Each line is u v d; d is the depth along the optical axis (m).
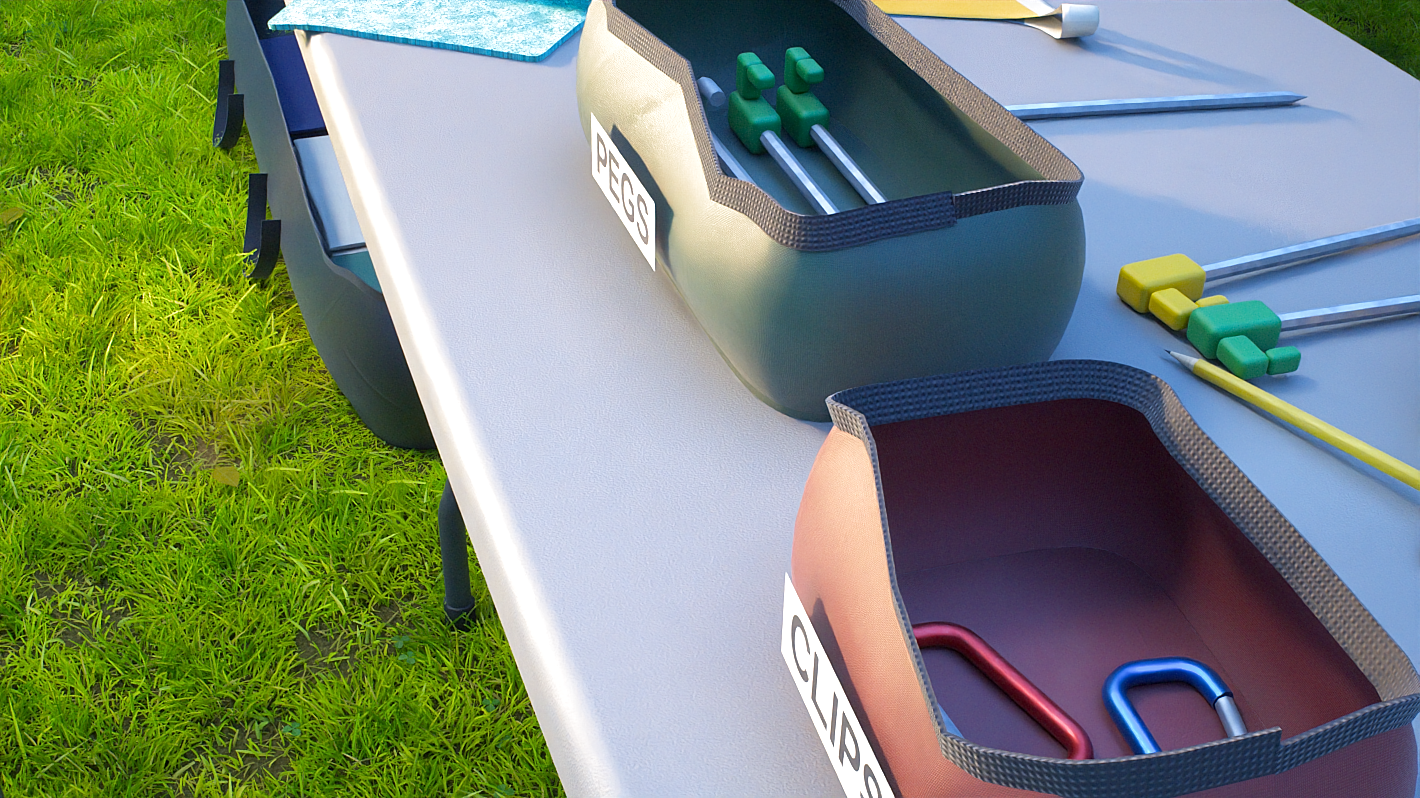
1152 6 0.995
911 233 0.572
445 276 0.693
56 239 2.221
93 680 1.511
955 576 0.529
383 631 1.593
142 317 2.046
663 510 0.563
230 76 2.491
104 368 1.949
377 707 1.469
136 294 2.121
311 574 1.661
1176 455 0.482
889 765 0.401
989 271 0.582
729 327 0.604
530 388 0.624
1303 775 0.363
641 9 0.797
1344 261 0.726
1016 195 0.581
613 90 0.707
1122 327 0.671
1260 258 0.704
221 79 2.488
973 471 0.530
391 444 1.852
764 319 0.586
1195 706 0.480
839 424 0.470
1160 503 0.528
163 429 1.840
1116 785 0.351
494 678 1.523
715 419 0.609
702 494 0.571
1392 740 0.371
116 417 1.856
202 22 2.872
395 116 0.829
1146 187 0.781
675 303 0.679
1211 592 0.508
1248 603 0.492
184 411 1.861
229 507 1.720
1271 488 0.580
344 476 1.802
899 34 0.736
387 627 1.595
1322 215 0.763
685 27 0.814
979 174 0.718
